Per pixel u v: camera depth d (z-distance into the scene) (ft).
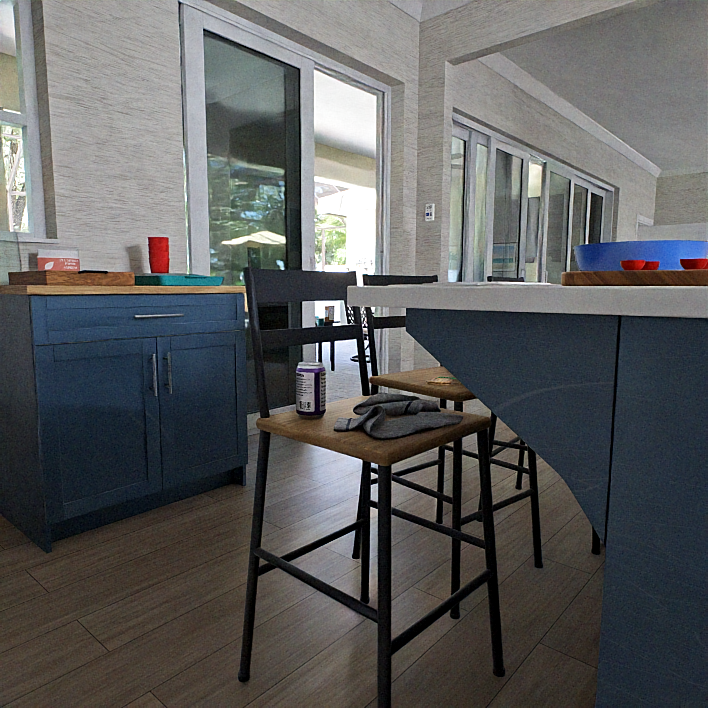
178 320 7.044
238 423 7.900
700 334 1.704
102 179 8.062
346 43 11.704
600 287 1.852
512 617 4.944
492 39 12.387
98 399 6.342
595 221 29.242
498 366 2.262
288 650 4.488
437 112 13.494
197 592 5.335
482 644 4.570
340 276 4.564
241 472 8.153
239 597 5.251
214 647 4.523
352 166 28.592
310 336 4.287
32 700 3.940
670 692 1.858
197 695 3.992
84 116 7.796
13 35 15.497
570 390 2.073
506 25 12.143
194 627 4.788
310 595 5.288
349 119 23.208
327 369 19.708
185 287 6.985
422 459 9.461
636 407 1.846
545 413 2.147
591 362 2.012
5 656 4.407
